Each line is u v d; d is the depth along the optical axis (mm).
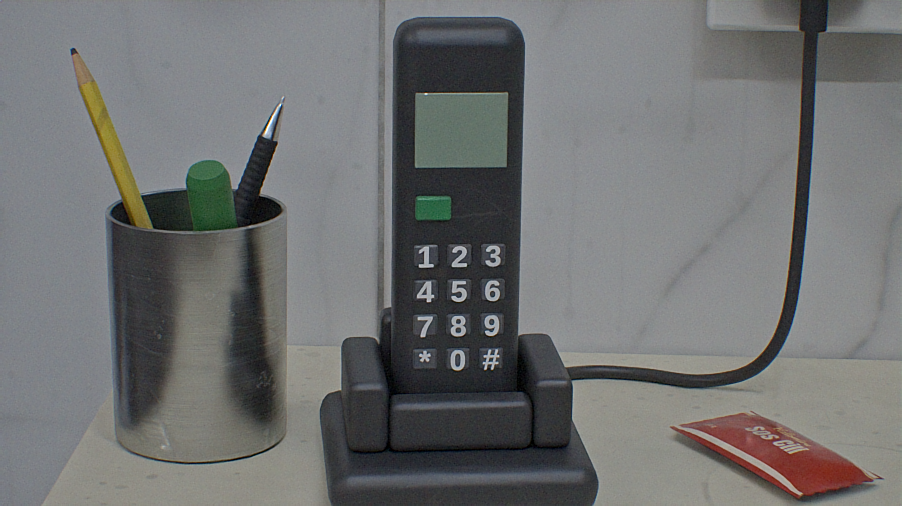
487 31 725
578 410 858
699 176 912
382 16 900
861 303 925
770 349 869
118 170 804
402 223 741
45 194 926
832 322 928
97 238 931
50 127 917
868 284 923
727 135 906
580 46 898
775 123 904
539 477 733
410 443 744
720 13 855
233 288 775
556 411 747
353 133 913
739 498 766
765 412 858
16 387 952
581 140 910
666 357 928
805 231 861
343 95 908
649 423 843
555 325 934
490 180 738
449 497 730
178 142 917
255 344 787
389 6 896
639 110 905
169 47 905
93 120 807
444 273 746
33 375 950
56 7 902
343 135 913
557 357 770
